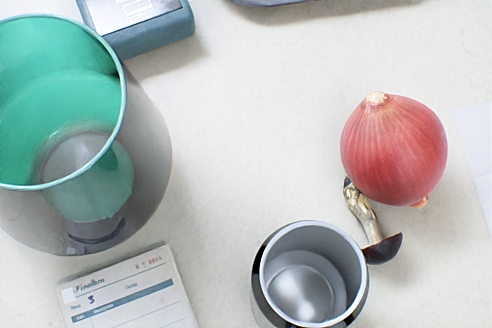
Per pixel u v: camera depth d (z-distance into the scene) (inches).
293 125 21.78
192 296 20.35
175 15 21.30
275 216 21.00
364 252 19.62
